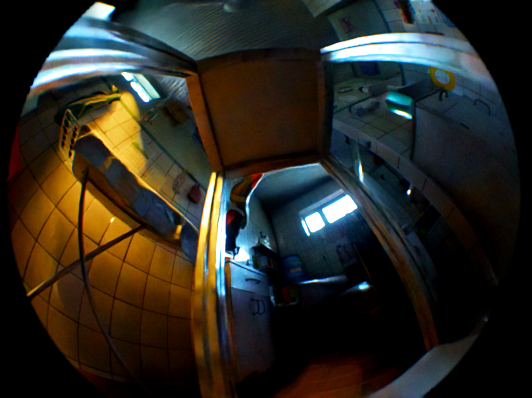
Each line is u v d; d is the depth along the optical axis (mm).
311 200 2998
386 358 201
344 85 1600
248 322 611
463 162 167
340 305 677
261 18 988
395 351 208
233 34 1134
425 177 411
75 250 235
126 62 57
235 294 680
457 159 195
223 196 394
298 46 1339
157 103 1268
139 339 277
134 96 901
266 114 394
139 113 945
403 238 195
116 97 613
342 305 663
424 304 94
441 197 331
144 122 987
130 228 599
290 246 2586
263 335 621
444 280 471
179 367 302
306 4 757
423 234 1036
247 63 279
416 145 410
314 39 1247
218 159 426
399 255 182
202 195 1445
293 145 473
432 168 358
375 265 635
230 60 251
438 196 350
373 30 610
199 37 1062
